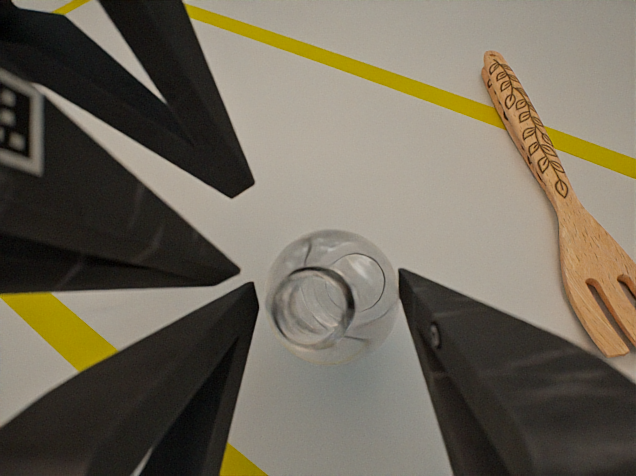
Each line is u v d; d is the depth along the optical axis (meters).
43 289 0.083
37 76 0.103
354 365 0.269
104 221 0.066
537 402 0.058
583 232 0.297
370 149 0.380
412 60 0.455
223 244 0.328
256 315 0.129
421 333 0.108
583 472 0.050
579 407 0.055
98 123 0.421
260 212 0.344
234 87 0.443
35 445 0.060
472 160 0.366
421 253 0.314
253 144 0.391
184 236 0.086
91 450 0.058
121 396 0.071
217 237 0.332
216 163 0.118
